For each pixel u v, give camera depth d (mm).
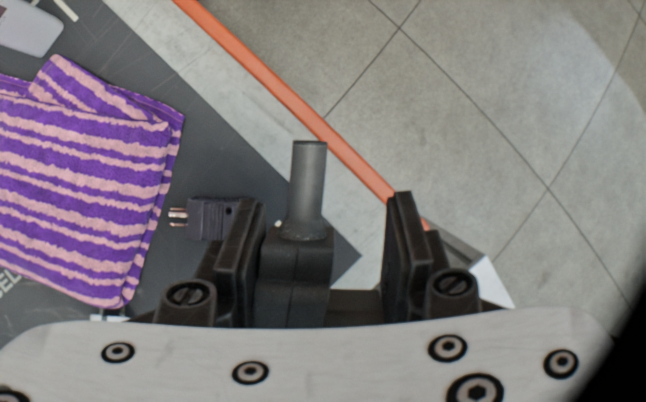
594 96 898
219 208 368
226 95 425
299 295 108
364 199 375
